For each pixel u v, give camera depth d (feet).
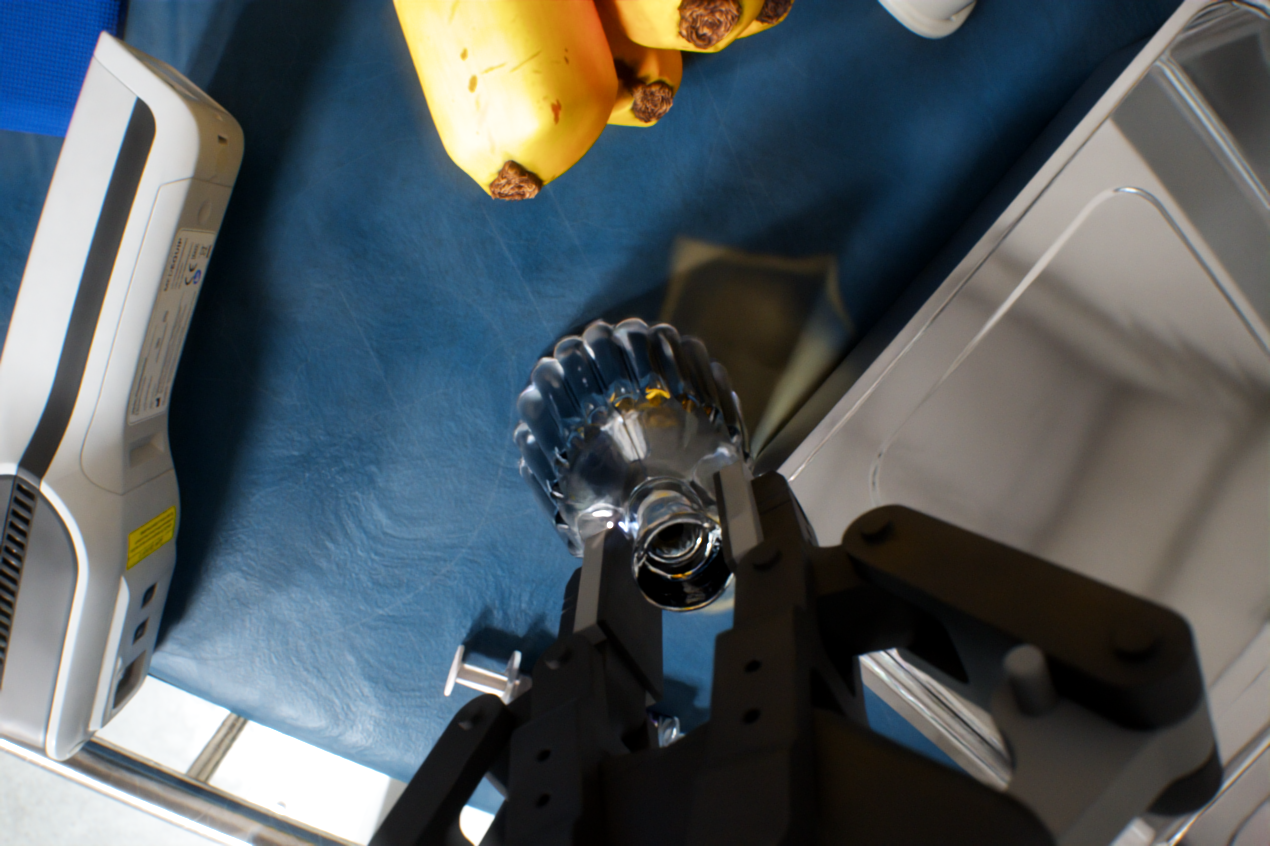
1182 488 0.985
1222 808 1.091
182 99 0.656
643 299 0.895
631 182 0.862
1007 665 0.295
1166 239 0.899
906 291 0.879
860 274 0.900
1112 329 0.926
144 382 0.761
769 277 0.896
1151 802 0.270
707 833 0.281
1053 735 0.286
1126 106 0.858
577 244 0.876
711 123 0.850
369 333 0.887
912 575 0.367
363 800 3.879
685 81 0.837
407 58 0.815
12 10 0.760
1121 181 0.880
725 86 0.840
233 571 0.949
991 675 0.346
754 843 0.266
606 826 0.352
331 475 0.925
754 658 0.357
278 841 1.071
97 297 0.690
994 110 0.858
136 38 0.788
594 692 0.438
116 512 0.746
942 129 0.862
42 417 0.706
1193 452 0.973
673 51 0.716
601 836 0.342
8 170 0.813
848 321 0.913
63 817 3.879
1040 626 0.300
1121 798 0.262
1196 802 0.277
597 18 0.618
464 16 0.546
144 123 0.653
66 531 0.714
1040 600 0.310
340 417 0.909
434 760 0.465
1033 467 0.965
